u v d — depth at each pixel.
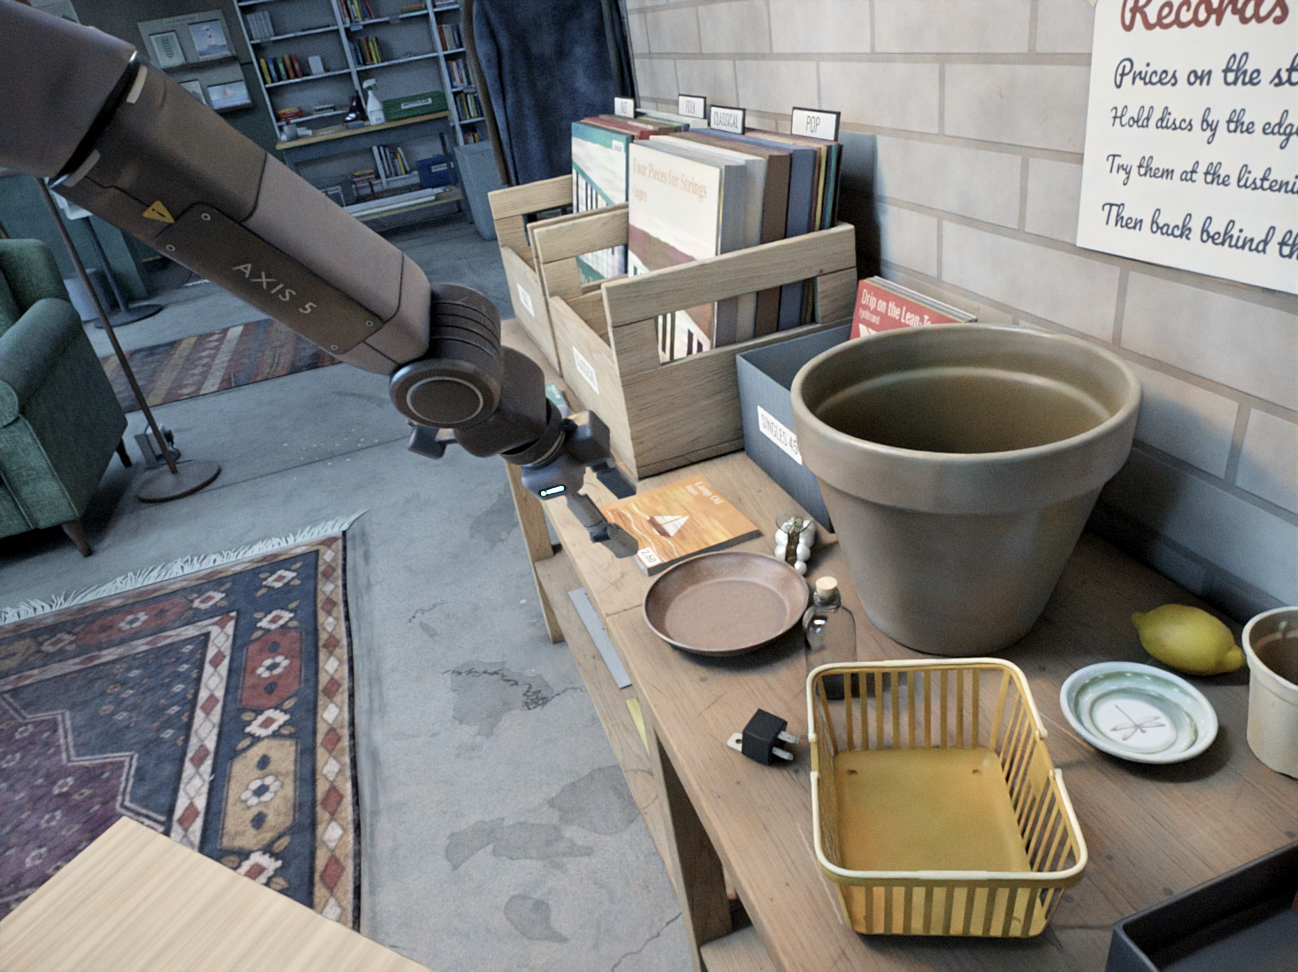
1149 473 0.747
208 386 3.964
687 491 0.992
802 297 1.032
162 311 5.429
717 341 1.021
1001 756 0.595
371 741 1.787
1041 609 0.700
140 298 5.850
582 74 2.959
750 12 1.184
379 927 1.407
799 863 0.570
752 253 0.968
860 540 0.672
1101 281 0.737
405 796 1.643
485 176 5.514
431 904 1.430
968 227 0.882
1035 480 0.568
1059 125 0.732
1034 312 0.826
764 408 0.965
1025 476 0.565
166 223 0.356
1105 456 0.580
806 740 0.660
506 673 1.909
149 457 3.242
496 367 0.463
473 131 8.615
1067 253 0.765
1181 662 0.640
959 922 0.515
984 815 0.575
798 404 0.666
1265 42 0.551
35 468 2.512
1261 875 0.480
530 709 1.798
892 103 0.942
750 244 0.987
